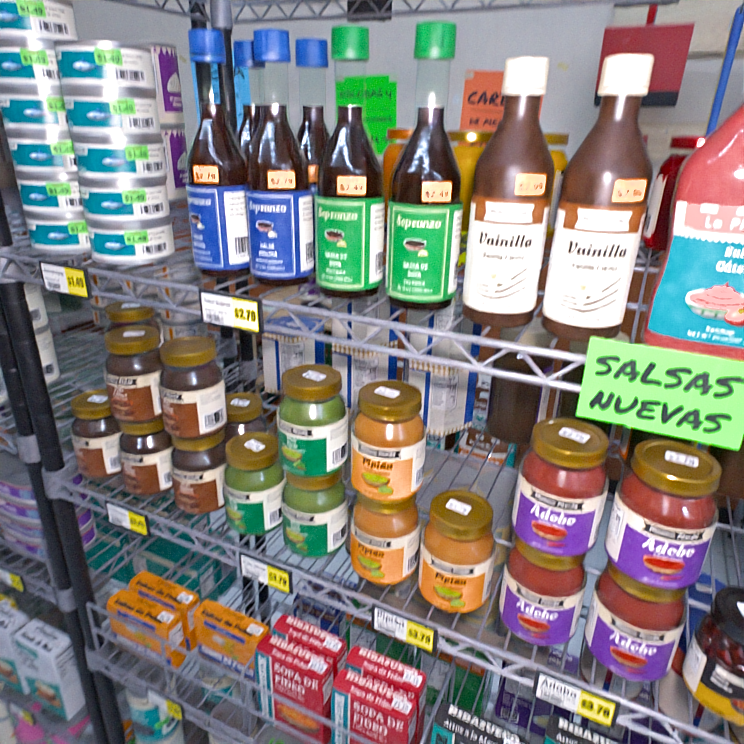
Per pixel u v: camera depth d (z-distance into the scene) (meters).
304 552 0.624
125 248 0.589
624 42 1.791
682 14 1.841
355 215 0.459
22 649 1.083
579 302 0.403
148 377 0.665
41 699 1.127
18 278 0.646
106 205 0.571
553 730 0.652
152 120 0.569
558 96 2.084
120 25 2.785
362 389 0.549
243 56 0.530
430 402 0.866
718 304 0.368
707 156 0.349
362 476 0.550
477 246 0.425
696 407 0.378
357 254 0.473
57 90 0.577
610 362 0.392
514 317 0.435
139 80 0.546
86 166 0.561
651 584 0.457
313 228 0.549
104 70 0.525
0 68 0.564
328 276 0.484
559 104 2.091
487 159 0.403
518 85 0.384
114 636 0.910
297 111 2.544
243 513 0.646
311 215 0.514
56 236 0.624
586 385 0.405
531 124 0.394
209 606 0.876
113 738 0.995
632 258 0.395
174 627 0.854
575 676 0.889
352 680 0.719
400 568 0.588
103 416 0.730
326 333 2.905
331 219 0.464
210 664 0.774
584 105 2.059
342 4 2.299
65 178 0.606
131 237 0.585
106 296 0.594
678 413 0.384
